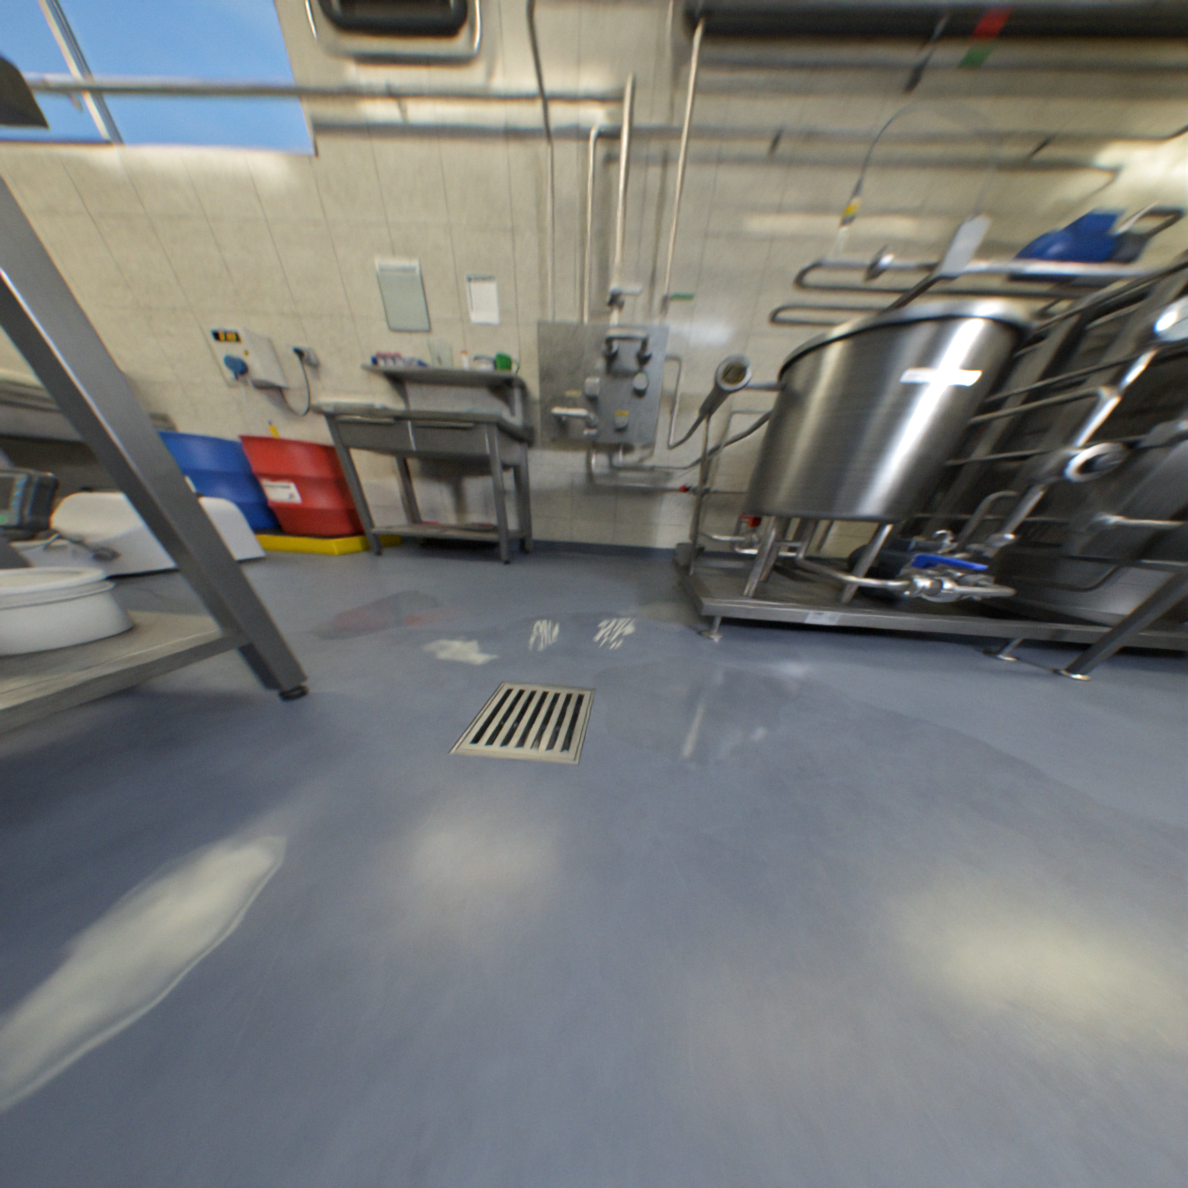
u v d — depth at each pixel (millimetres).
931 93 1106
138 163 1318
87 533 1072
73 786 372
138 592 988
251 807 360
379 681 609
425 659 699
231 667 625
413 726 499
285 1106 189
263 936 259
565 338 1397
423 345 1582
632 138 1200
